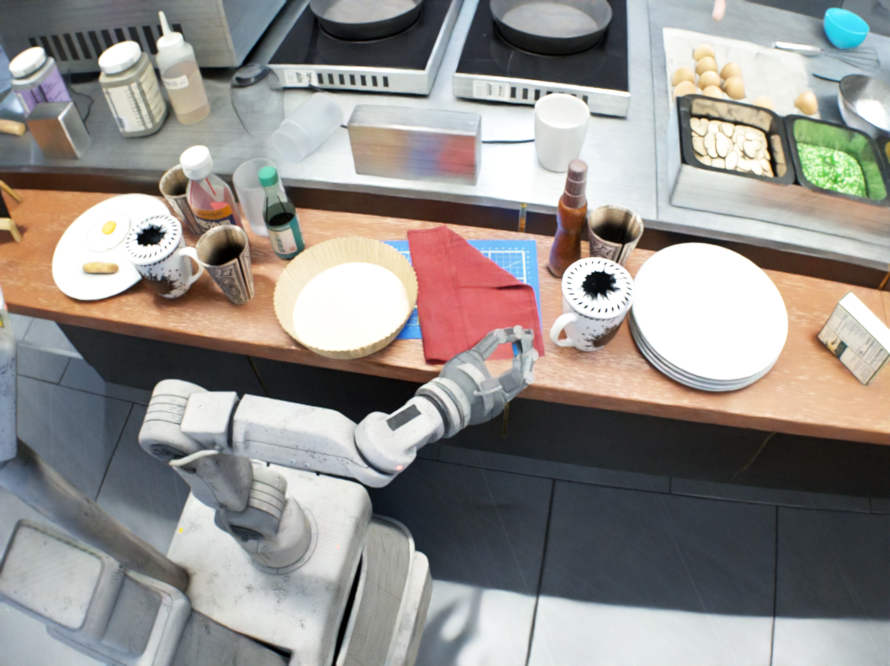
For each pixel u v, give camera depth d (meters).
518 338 0.788
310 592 0.951
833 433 0.863
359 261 1.016
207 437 0.642
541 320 0.955
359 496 1.047
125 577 0.499
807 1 2.208
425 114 0.971
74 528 0.672
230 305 0.986
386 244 0.977
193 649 0.611
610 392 0.889
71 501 0.652
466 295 0.977
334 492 1.040
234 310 0.981
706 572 1.561
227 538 0.996
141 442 0.651
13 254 1.071
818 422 0.850
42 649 1.459
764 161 0.971
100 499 1.705
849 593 1.491
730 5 1.358
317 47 1.161
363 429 0.646
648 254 1.016
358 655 1.108
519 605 1.545
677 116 0.993
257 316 0.973
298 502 0.956
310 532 0.985
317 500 1.030
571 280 0.849
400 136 0.971
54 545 0.473
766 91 1.125
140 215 1.085
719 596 1.524
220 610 0.932
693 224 0.982
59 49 1.186
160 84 1.236
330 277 1.006
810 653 1.417
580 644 1.484
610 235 0.963
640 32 1.276
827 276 0.977
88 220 1.084
